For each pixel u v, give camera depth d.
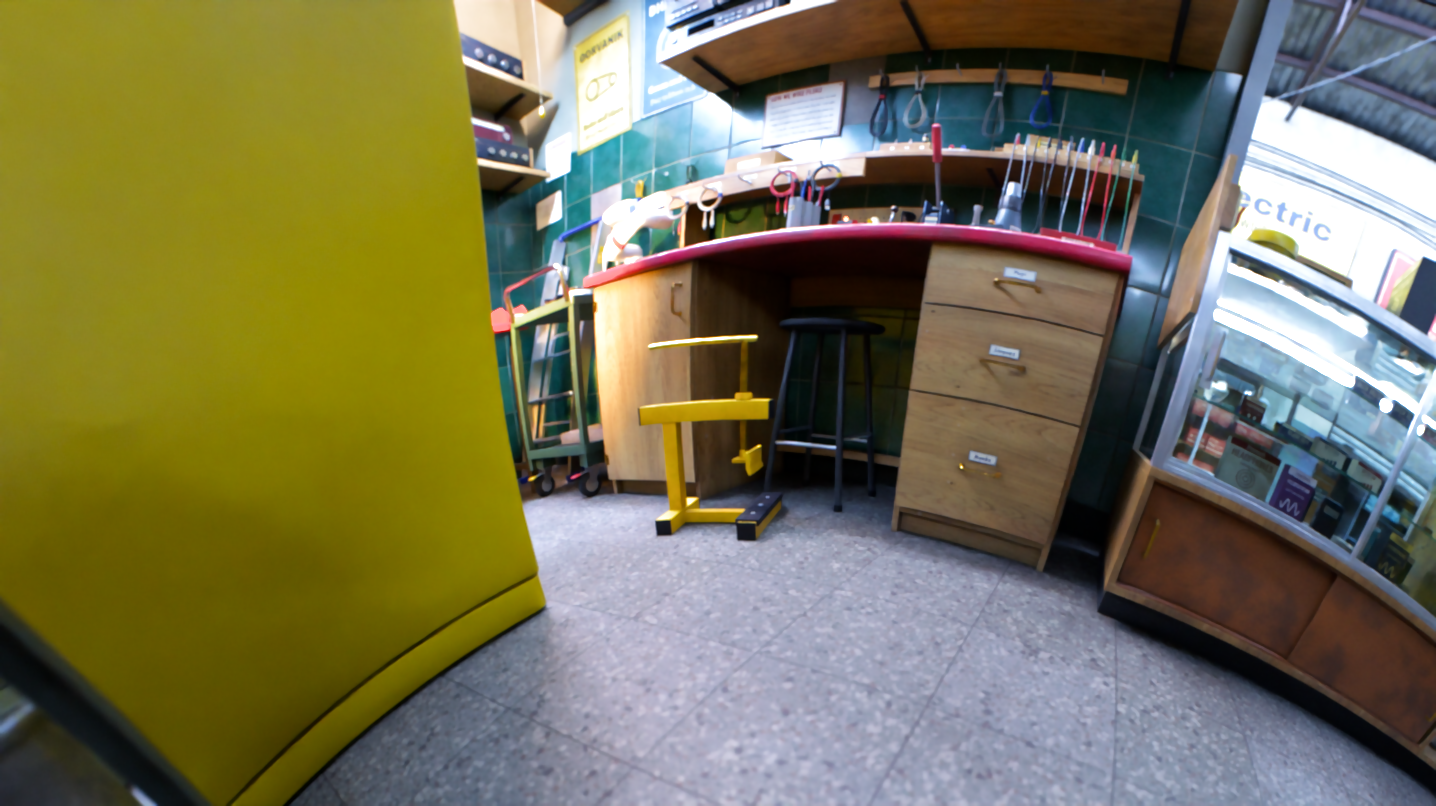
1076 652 0.888
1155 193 0.513
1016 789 0.617
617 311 0.851
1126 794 0.639
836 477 1.237
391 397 0.307
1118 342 0.951
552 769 0.549
